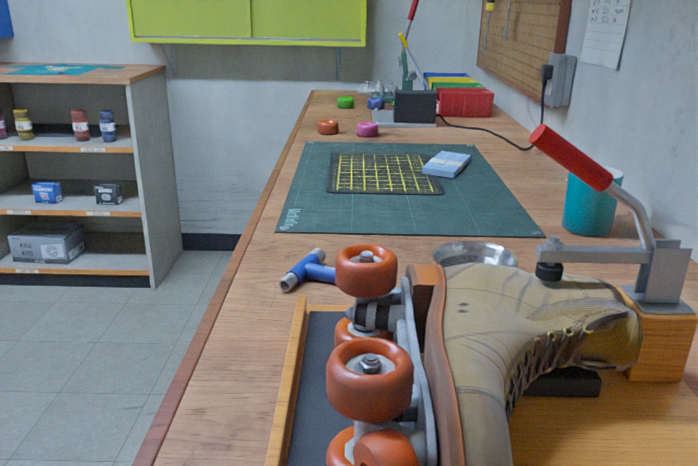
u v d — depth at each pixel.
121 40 2.652
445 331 0.418
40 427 1.795
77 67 2.518
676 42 0.891
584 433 0.468
